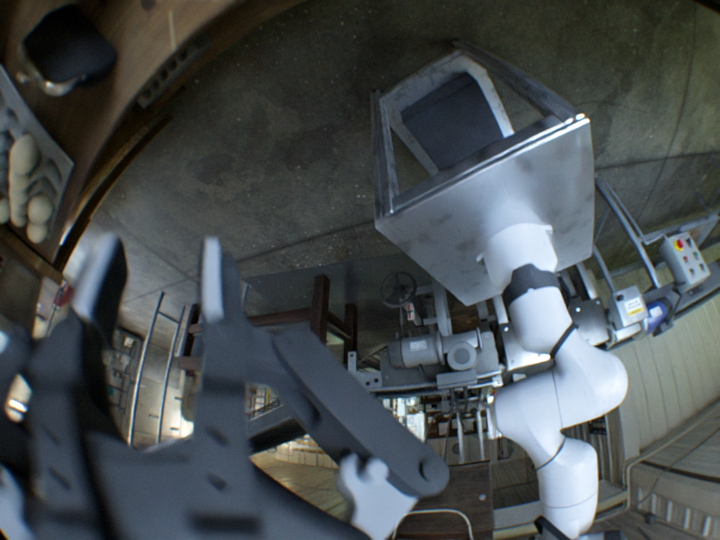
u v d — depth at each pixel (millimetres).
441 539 697
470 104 711
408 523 764
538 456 285
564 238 508
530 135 337
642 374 1464
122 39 83
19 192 102
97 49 68
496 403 372
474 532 653
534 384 345
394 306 1176
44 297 442
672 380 1235
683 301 623
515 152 342
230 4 96
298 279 2043
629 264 2054
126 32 80
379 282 2107
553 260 435
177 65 447
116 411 3014
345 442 54
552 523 207
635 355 1608
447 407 3329
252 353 62
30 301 273
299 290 2194
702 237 807
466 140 826
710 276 560
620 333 677
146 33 89
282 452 5963
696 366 1103
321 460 5561
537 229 466
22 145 71
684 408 993
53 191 156
